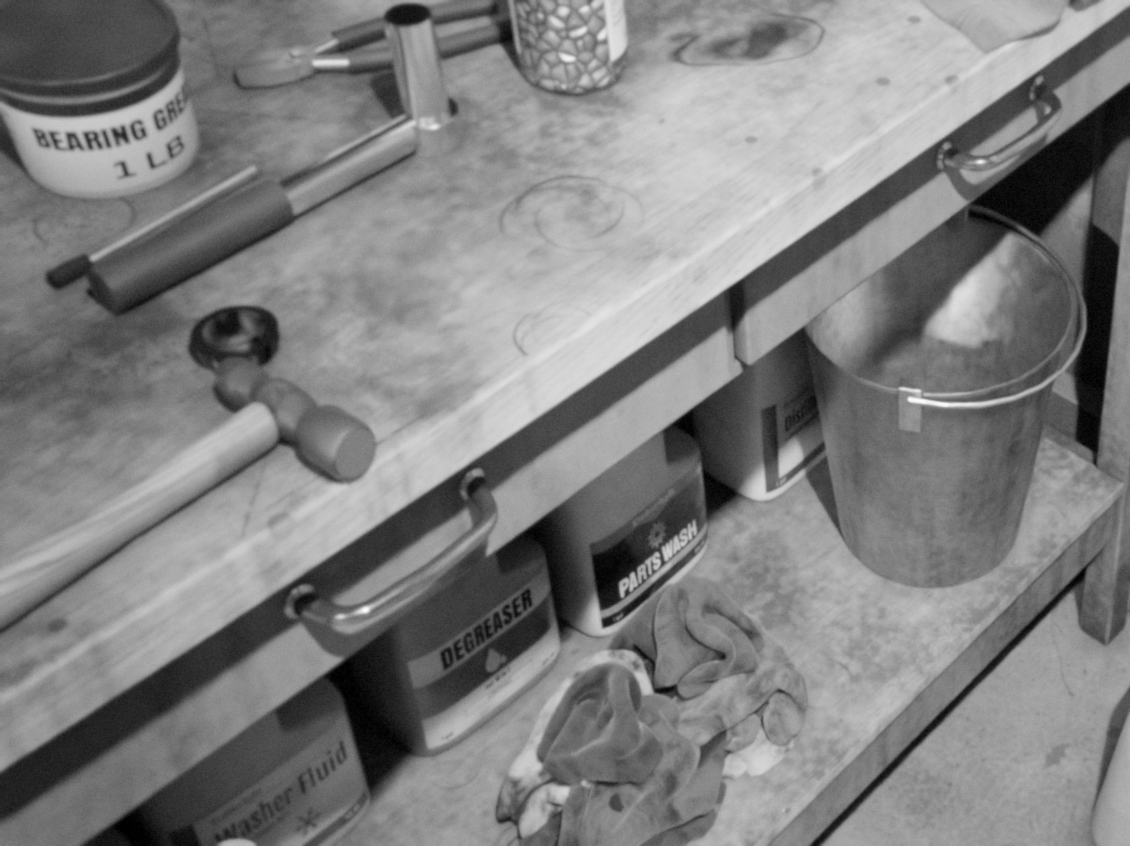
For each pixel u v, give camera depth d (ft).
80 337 3.292
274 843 4.992
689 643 5.430
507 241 3.563
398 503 3.165
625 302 3.443
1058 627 7.057
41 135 3.506
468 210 3.634
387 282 3.450
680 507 5.821
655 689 5.440
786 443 6.193
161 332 3.312
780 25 4.222
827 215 3.872
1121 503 6.509
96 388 3.193
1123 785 6.081
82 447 3.082
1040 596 6.302
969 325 6.205
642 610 5.592
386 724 5.449
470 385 3.239
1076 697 6.794
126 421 3.134
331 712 4.974
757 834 5.264
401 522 3.448
